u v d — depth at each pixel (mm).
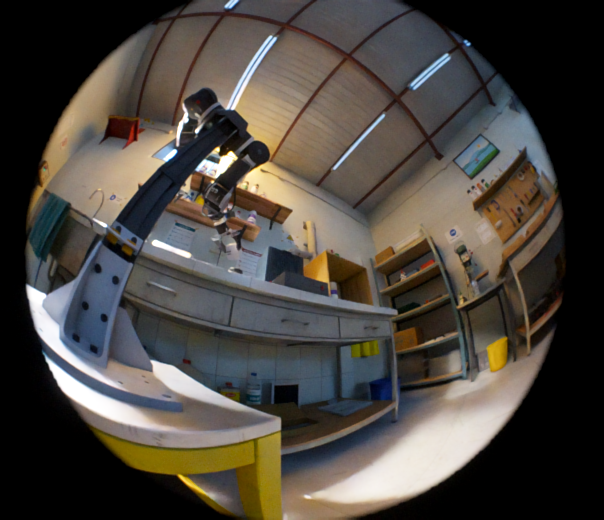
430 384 990
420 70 807
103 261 110
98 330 78
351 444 420
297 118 1746
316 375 1084
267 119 1778
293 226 1809
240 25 515
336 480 155
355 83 1285
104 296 101
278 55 1014
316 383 1044
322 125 1846
